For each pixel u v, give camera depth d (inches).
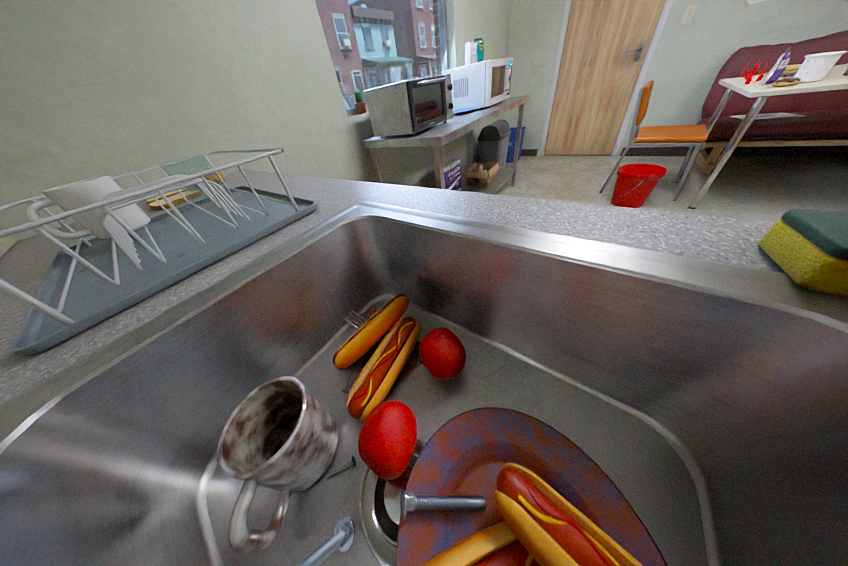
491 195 13.61
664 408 8.68
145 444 8.67
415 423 9.31
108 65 26.49
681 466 8.11
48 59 23.66
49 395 7.09
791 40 69.37
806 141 65.89
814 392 5.53
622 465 8.37
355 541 7.98
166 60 29.72
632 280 7.23
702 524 7.09
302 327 13.23
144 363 8.41
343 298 15.20
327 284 13.98
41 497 6.14
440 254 12.06
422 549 7.23
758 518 6.07
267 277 11.17
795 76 49.10
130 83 27.99
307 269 12.74
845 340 5.03
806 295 5.64
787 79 47.51
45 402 6.91
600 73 96.64
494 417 9.61
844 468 4.99
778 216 57.43
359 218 14.18
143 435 8.65
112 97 27.24
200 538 8.50
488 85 63.12
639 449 8.62
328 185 21.50
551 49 100.89
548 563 5.62
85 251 17.52
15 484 5.93
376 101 48.07
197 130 33.63
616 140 105.19
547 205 11.54
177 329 8.94
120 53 26.91
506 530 6.82
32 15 22.48
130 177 29.85
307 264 12.68
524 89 114.39
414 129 46.57
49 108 24.37
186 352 9.30
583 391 10.41
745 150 85.31
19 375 8.15
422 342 11.52
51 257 18.24
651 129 73.08
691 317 6.77
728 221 8.37
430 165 83.45
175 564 7.25
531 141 125.23
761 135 68.71
